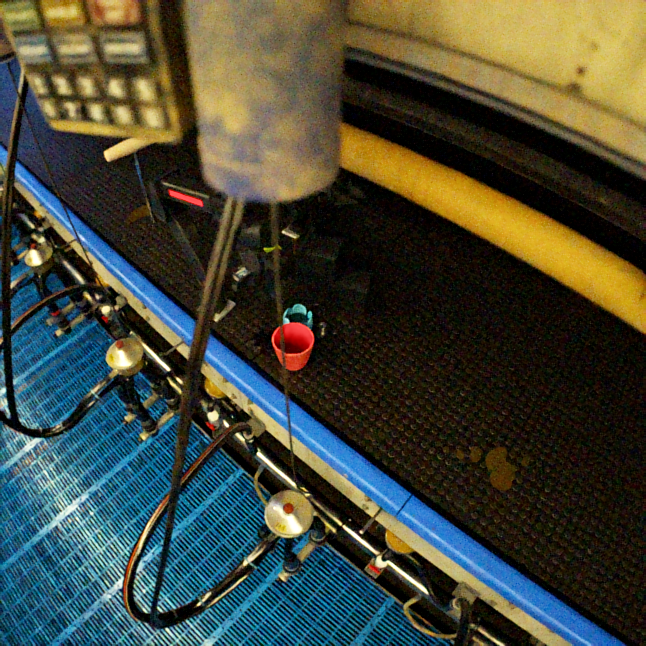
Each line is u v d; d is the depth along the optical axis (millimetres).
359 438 1061
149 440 1905
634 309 411
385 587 1661
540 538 905
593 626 733
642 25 221
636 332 1329
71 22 282
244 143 264
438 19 317
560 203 1798
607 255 425
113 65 317
